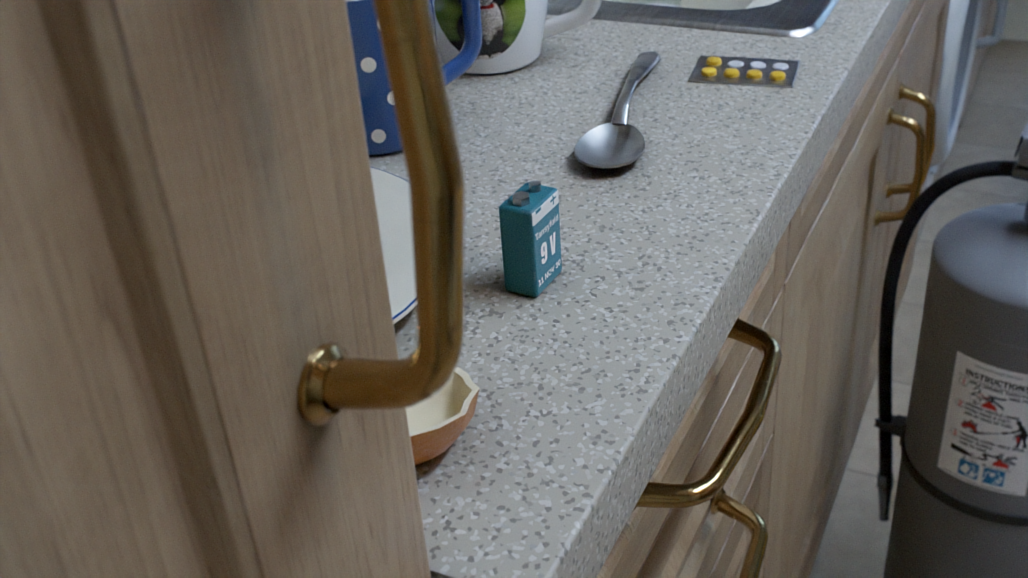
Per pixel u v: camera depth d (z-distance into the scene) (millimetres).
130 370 227
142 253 218
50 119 197
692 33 783
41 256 198
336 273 275
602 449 409
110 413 222
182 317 228
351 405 268
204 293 231
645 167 606
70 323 207
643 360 455
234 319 242
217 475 249
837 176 968
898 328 2009
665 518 633
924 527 1221
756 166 599
